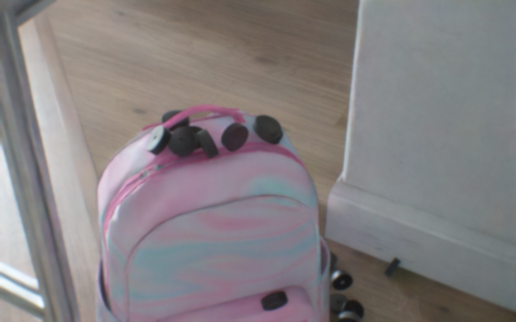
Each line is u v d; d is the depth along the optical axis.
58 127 1.808
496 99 1.211
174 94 1.896
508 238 1.355
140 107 1.860
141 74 1.956
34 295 1.178
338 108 1.855
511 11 1.118
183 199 1.036
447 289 1.463
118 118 1.831
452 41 1.191
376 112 1.337
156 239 1.042
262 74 1.955
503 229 1.349
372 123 1.355
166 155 1.067
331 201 1.492
